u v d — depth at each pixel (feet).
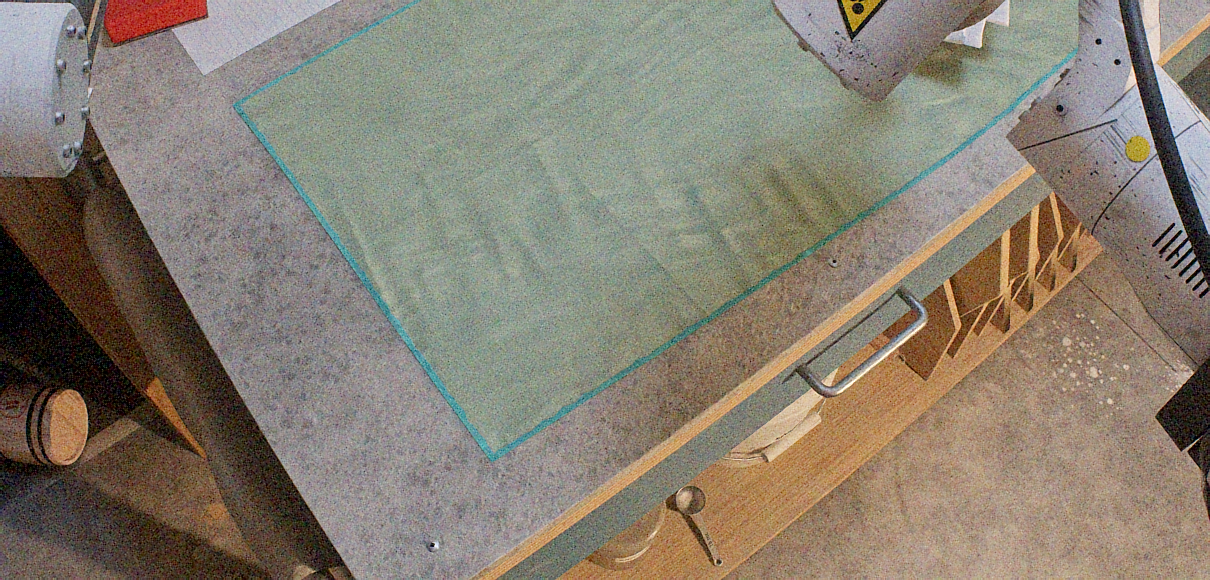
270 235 2.314
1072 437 5.001
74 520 4.780
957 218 2.325
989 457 4.957
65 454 4.837
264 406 2.075
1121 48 1.081
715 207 2.341
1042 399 5.126
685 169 2.402
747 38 2.639
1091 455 4.941
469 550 1.908
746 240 2.291
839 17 1.234
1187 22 2.717
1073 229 4.870
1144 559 4.616
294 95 2.549
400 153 2.437
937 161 2.414
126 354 4.063
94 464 4.956
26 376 5.239
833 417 4.801
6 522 4.758
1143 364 5.223
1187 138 1.083
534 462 2.008
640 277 2.238
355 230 2.315
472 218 2.329
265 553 2.401
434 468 2.001
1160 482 4.839
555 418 2.058
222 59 2.633
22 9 1.046
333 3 2.740
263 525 2.368
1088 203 1.160
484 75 2.573
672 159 2.419
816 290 2.220
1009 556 4.665
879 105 2.511
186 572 4.652
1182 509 4.750
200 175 2.416
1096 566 4.612
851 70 1.259
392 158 2.429
